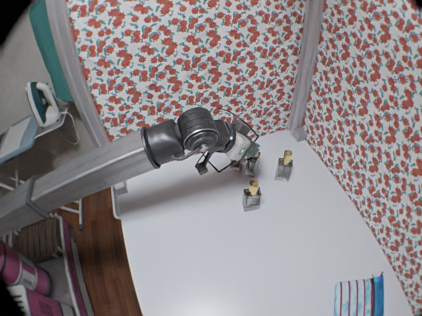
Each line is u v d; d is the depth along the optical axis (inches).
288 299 19.50
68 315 30.13
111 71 19.62
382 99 17.80
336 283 19.74
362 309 16.62
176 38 19.86
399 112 16.14
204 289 20.65
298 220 25.55
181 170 30.81
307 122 32.28
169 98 24.71
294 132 33.97
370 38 16.04
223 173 30.36
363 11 15.01
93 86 19.83
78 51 16.41
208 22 19.67
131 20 16.67
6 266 22.89
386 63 15.56
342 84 22.78
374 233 23.01
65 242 46.41
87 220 60.69
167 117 26.46
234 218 26.08
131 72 20.66
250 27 21.46
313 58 25.24
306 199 27.37
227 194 28.24
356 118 22.43
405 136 16.17
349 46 19.29
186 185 29.21
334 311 17.53
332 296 19.04
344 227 24.42
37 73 37.11
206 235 24.73
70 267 42.57
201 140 16.85
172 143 16.68
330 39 21.53
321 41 23.11
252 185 23.28
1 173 41.17
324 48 23.18
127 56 19.23
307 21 21.95
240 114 30.26
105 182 17.43
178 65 22.18
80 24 14.55
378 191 21.53
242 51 23.46
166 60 21.25
